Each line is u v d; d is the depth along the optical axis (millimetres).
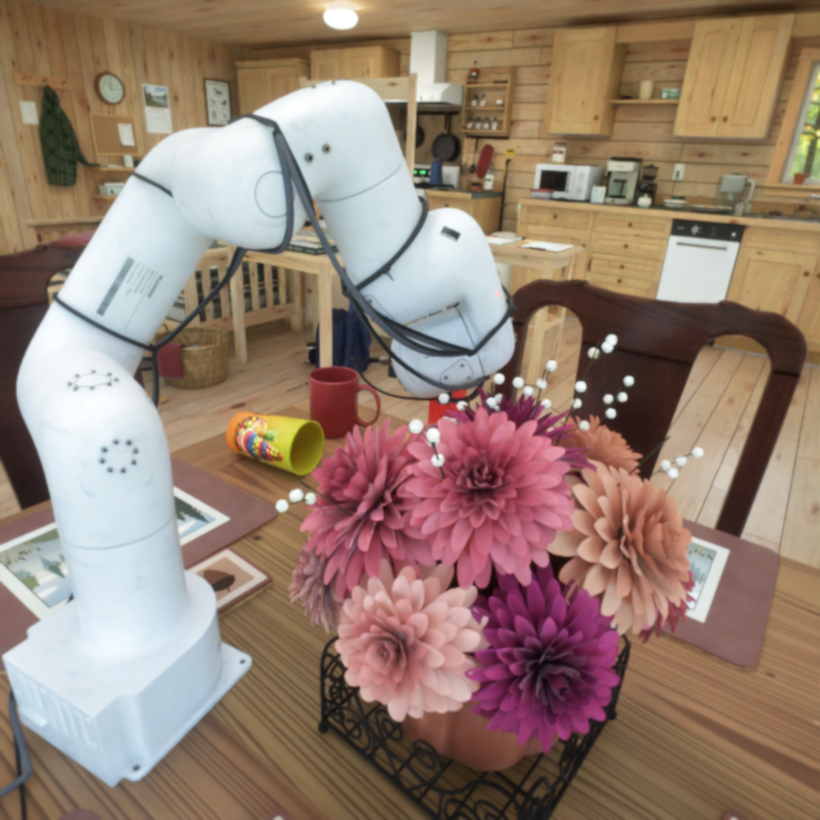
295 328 4092
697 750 471
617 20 4387
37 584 604
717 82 3922
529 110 4992
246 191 373
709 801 434
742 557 700
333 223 459
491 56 5034
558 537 330
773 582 660
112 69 5419
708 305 815
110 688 412
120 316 472
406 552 334
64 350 442
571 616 312
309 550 361
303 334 4079
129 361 488
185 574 525
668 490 2359
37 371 423
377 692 304
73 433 367
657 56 4340
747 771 457
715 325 813
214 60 6220
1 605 575
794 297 3833
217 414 2804
